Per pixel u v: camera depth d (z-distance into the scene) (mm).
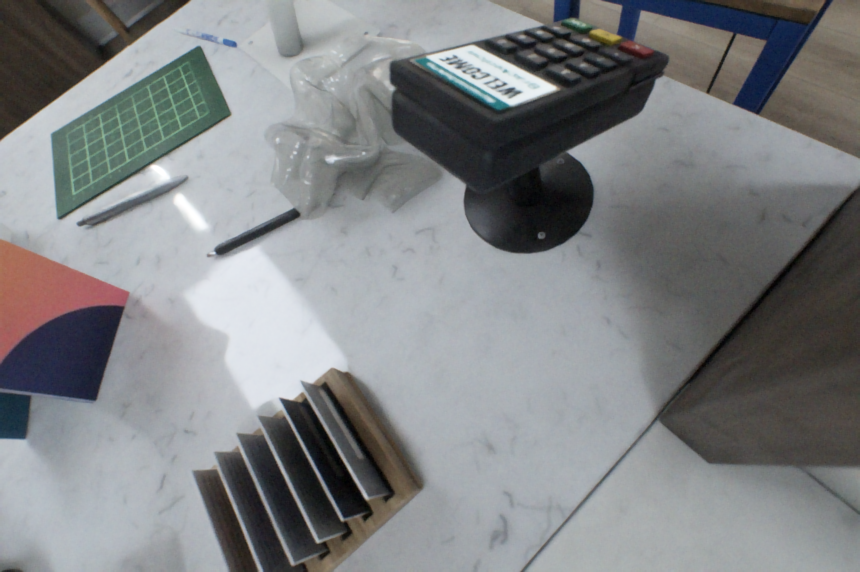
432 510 261
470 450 271
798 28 453
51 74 1831
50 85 1851
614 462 251
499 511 253
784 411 137
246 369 335
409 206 367
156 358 360
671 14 529
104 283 375
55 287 335
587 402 267
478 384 288
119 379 359
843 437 122
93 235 448
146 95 536
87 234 451
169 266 403
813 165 299
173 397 339
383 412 295
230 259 389
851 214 239
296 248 376
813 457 144
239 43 544
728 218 297
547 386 277
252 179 428
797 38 461
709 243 293
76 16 2102
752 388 144
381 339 319
